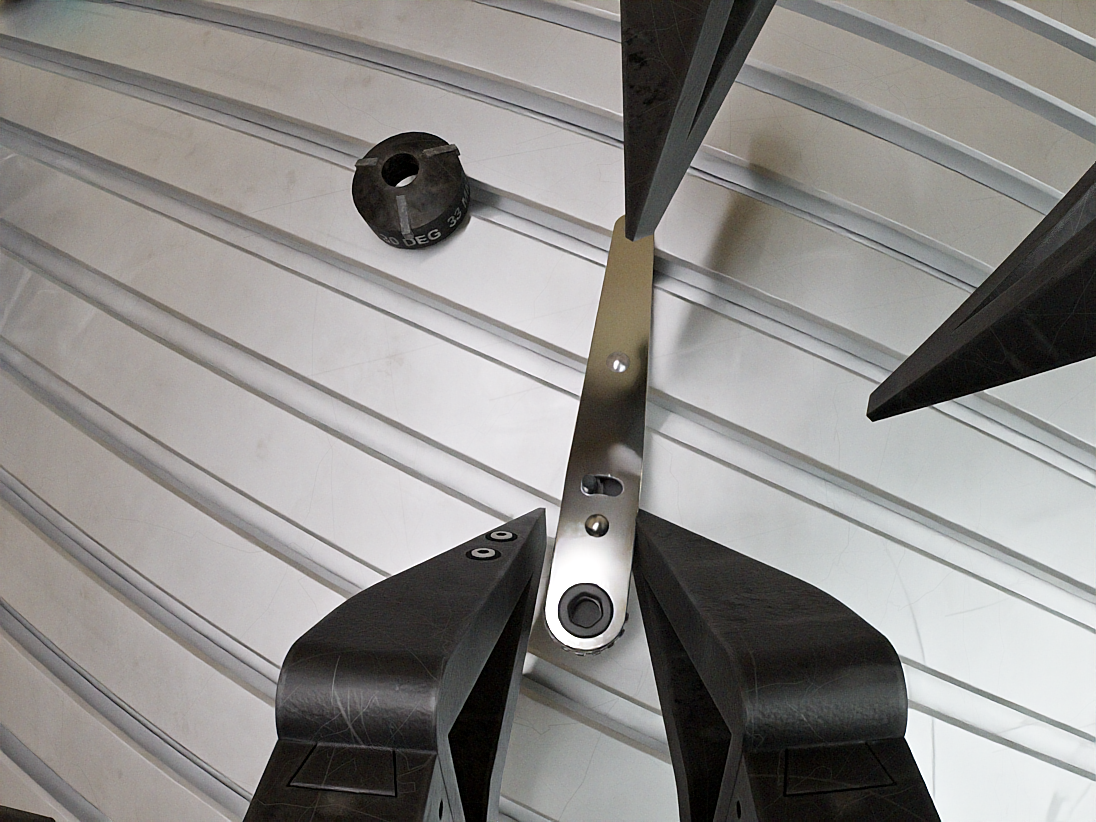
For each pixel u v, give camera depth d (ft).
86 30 0.702
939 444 0.502
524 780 0.480
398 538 0.529
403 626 0.259
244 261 0.597
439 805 0.220
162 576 0.541
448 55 0.625
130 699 0.520
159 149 0.640
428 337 0.562
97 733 0.516
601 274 0.559
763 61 0.591
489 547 0.369
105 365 0.591
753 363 0.531
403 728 0.219
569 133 0.592
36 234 0.637
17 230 0.647
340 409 0.598
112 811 0.499
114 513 0.558
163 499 0.556
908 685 0.501
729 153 0.573
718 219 0.560
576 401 0.539
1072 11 0.577
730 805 0.229
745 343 0.535
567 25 0.659
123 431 0.617
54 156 0.708
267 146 0.623
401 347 0.563
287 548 0.566
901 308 0.529
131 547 0.549
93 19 0.705
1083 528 0.474
